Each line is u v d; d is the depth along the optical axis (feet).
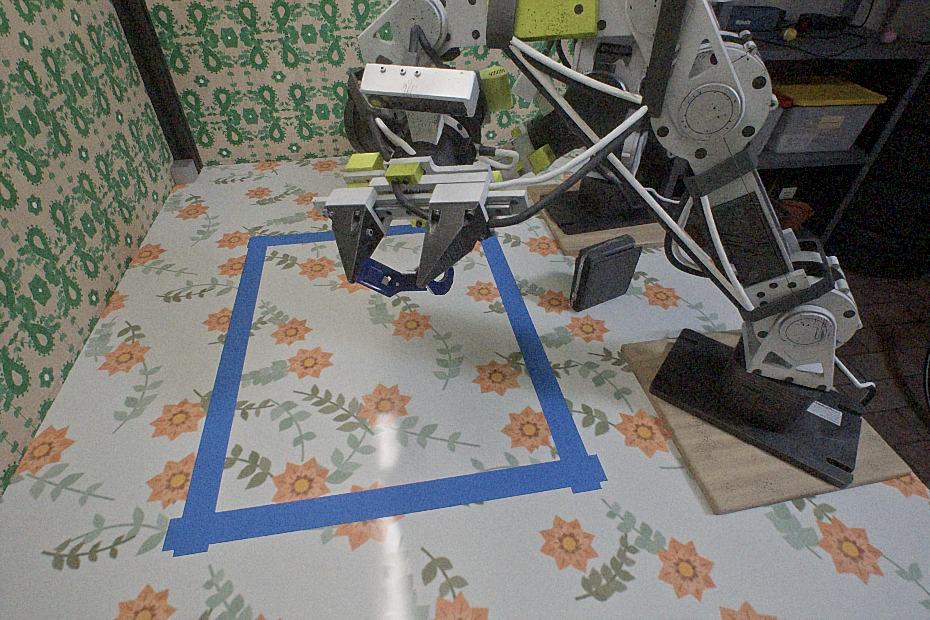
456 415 1.816
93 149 2.291
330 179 3.253
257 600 1.336
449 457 1.682
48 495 1.557
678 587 1.369
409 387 1.915
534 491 1.588
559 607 1.330
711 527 1.499
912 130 5.925
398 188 1.286
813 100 5.686
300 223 2.830
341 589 1.361
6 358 1.637
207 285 2.390
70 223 2.064
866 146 6.371
